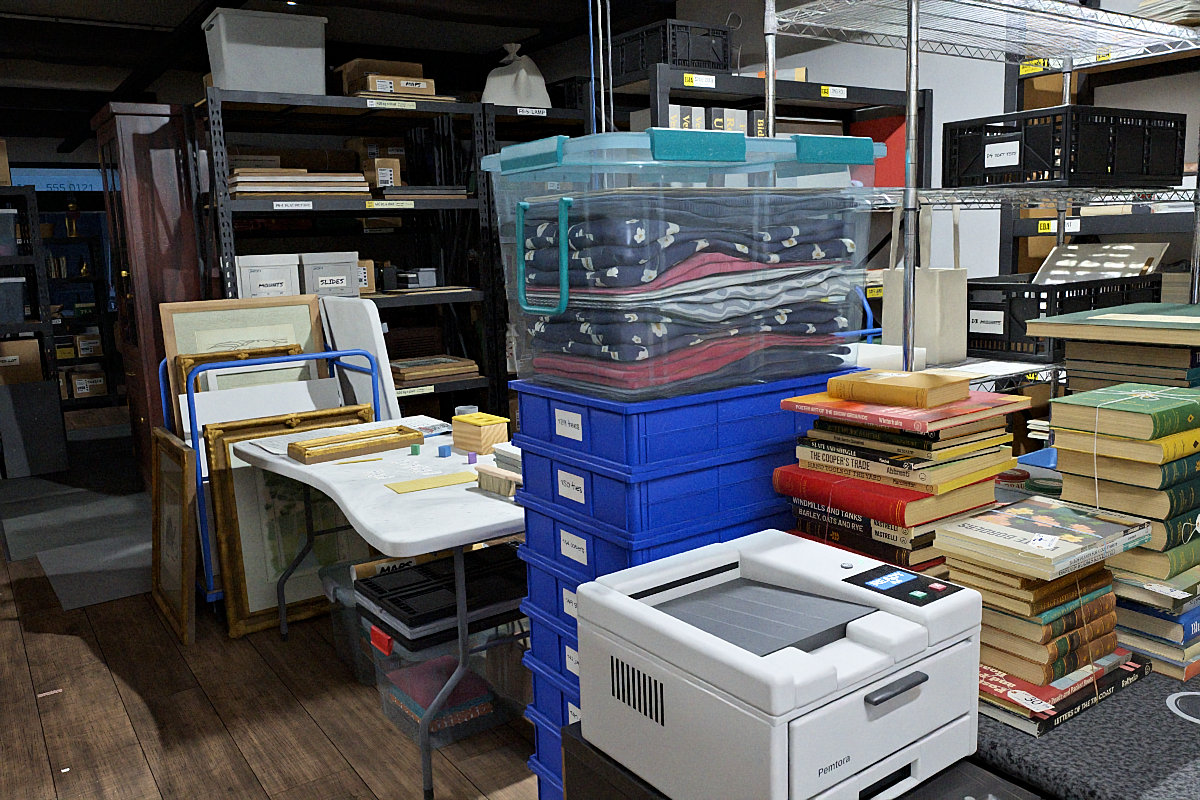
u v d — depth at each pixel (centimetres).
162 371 384.1
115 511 533.4
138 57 673.0
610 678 122.3
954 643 117.0
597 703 125.6
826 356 193.8
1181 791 110.8
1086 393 153.1
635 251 162.6
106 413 872.0
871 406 155.7
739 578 138.1
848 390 161.9
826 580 125.6
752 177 433.2
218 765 264.5
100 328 930.9
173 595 367.2
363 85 529.7
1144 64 397.5
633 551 166.2
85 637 357.3
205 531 350.4
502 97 579.1
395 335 607.6
